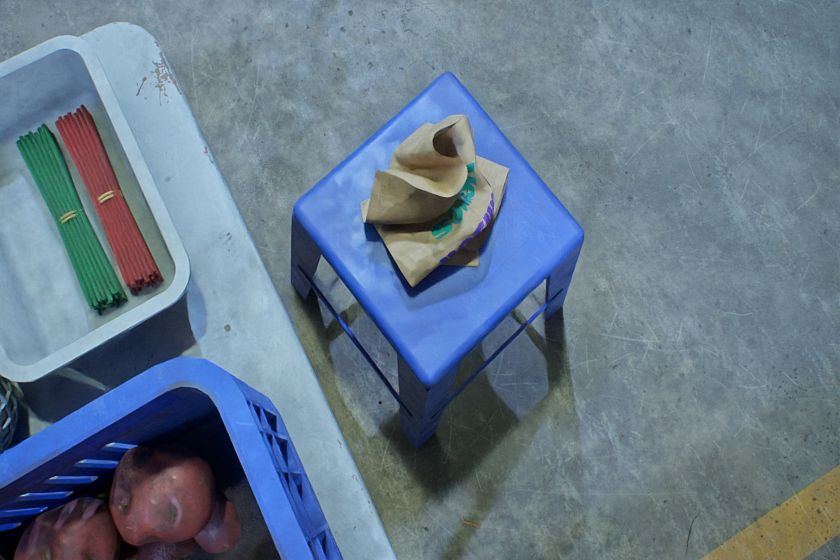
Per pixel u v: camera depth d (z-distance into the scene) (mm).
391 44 1527
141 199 668
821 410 1400
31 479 477
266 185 1454
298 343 656
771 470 1374
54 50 636
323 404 643
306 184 1458
